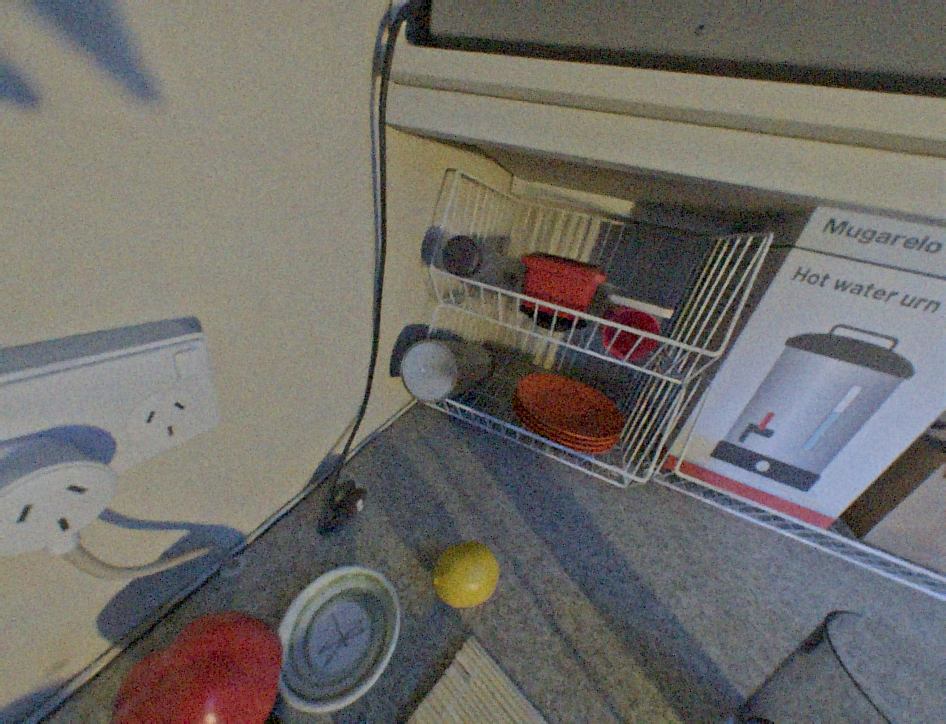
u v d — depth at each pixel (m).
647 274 0.716
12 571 0.171
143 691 0.176
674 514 0.483
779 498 0.503
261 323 0.258
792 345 0.433
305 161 0.247
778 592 0.399
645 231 0.691
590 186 0.588
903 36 0.172
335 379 0.369
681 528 0.460
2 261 0.136
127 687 0.178
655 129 0.233
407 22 0.279
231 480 0.281
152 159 0.168
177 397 0.186
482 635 0.290
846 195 0.209
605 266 0.742
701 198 0.464
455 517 0.395
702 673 0.301
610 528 0.432
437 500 0.412
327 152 0.262
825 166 0.208
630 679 0.285
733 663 0.315
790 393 0.452
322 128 0.251
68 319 0.159
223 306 0.226
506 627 0.300
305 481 0.380
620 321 0.521
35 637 0.189
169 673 0.182
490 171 0.583
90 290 0.163
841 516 0.538
